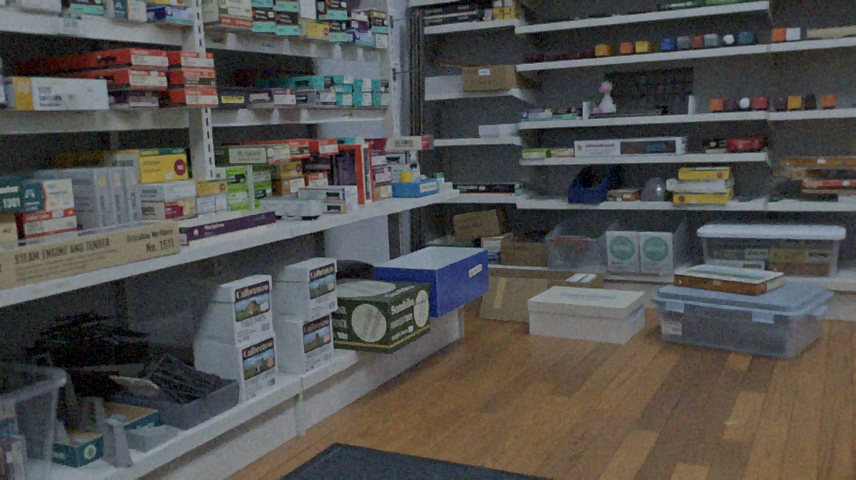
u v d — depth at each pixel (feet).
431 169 10.739
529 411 5.790
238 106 5.830
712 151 8.731
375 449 5.215
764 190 9.107
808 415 5.463
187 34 5.435
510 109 10.364
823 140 8.761
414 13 9.751
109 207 4.584
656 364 6.725
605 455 4.976
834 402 5.678
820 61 8.665
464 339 7.778
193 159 5.570
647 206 8.749
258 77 7.226
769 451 4.921
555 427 5.463
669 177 9.568
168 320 6.615
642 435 5.258
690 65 9.279
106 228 4.280
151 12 5.206
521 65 9.309
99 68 4.911
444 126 10.784
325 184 6.559
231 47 5.897
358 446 5.277
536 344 7.489
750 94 9.031
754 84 8.997
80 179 4.547
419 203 6.910
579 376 6.509
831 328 7.555
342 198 5.922
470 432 5.446
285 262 5.681
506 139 9.388
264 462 5.114
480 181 10.702
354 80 7.220
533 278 9.071
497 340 7.693
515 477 4.698
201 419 4.665
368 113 7.599
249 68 7.119
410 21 9.749
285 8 6.196
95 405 4.587
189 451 4.625
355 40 7.070
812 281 7.813
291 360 5.546
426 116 10.579
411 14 9.752
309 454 5.206
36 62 5.158
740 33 8.275
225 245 4.760
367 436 5.462
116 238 4.041
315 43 6.813
